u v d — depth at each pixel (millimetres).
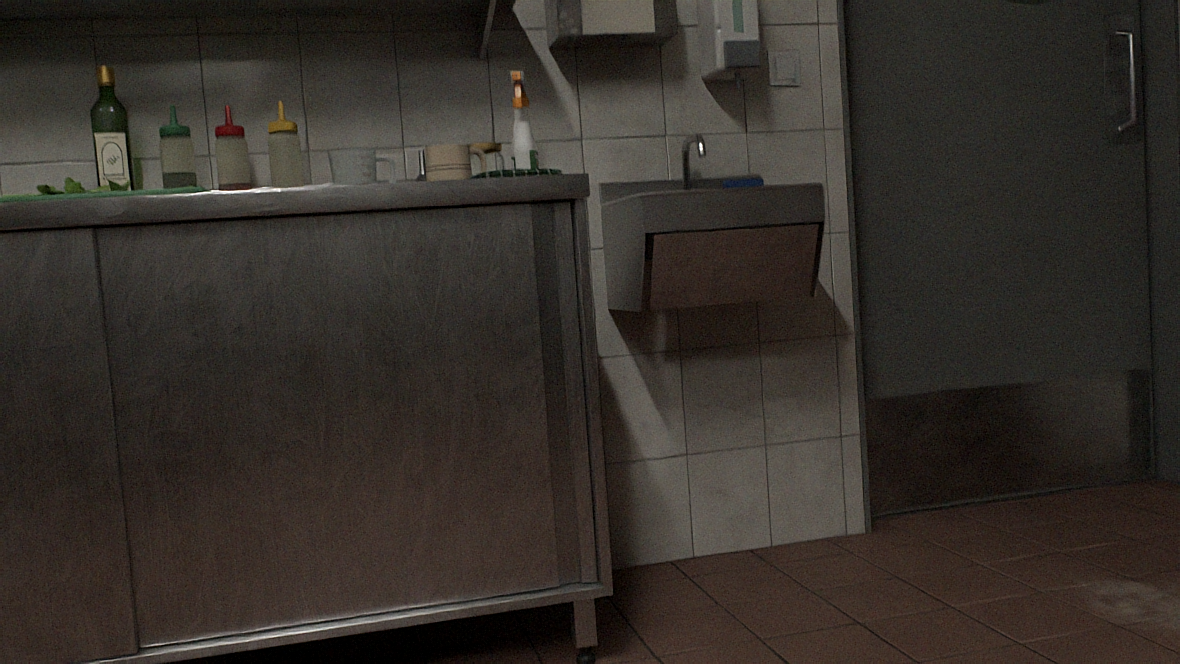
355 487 1686
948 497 2701
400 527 1707
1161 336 2799
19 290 1532
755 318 2436
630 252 2117
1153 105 2756
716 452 2430
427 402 1707
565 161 2307
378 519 1698
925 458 2679
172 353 1609
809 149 2446
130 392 1597
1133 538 2341
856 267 2487
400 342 1692
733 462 2441
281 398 1651
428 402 1708
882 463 2650
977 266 2688
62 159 2063
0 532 1543
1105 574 2110
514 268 1730
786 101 2426
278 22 2147
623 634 1967
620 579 2310
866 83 2585
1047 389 2756
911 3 2604
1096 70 2743
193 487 1626
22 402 1541
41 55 2044
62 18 2036
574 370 1764
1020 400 2738
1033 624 1868
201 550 1634
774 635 1908
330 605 1687
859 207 2598
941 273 2664
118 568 1585
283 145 2162
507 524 1750
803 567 2300
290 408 1655
